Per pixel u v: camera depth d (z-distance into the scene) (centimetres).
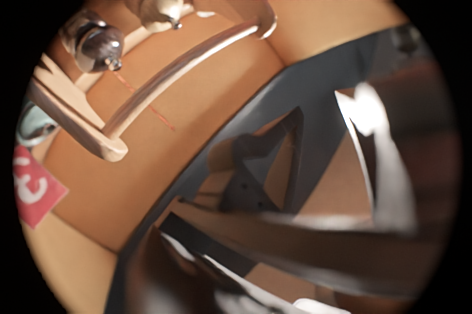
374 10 24.0
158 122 62.6
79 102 7.6
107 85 46.3
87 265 38.6
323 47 58.6
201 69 65.9
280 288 107.0
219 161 5.4
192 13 54.4
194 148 75.1
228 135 93.7
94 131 6.9
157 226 6.0
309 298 84.6
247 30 12.3
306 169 143.0
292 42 68.1
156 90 9.6
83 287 28.3
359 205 109.7
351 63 164.0
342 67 150.0
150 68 54.1
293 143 7.8
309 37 58.4
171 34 53.5
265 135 6.0
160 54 54.3
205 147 74.0
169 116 64.5
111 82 46.9
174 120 66.2
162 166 68.4
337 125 161.4
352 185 127.7
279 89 105.4
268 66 84.4
